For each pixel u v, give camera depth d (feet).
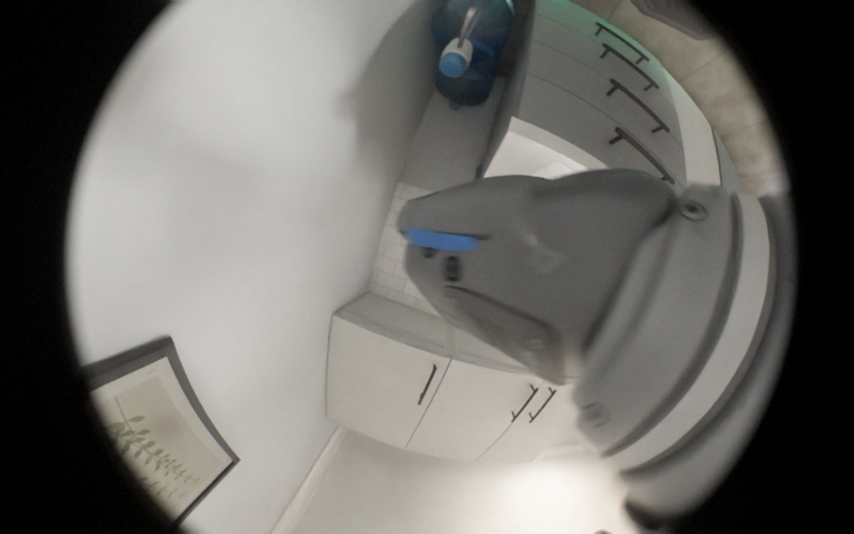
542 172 0.905
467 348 2.137
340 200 1.498
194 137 0.245
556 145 0.661
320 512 0.951
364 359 1.943
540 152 0.733
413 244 0.250
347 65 0.780
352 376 2.000
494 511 1.508
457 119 2.538
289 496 0.871
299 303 1.317
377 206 2.328
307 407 1.624
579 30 0.500
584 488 1.511
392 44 0.989
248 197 0.638
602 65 0.551
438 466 2.689
